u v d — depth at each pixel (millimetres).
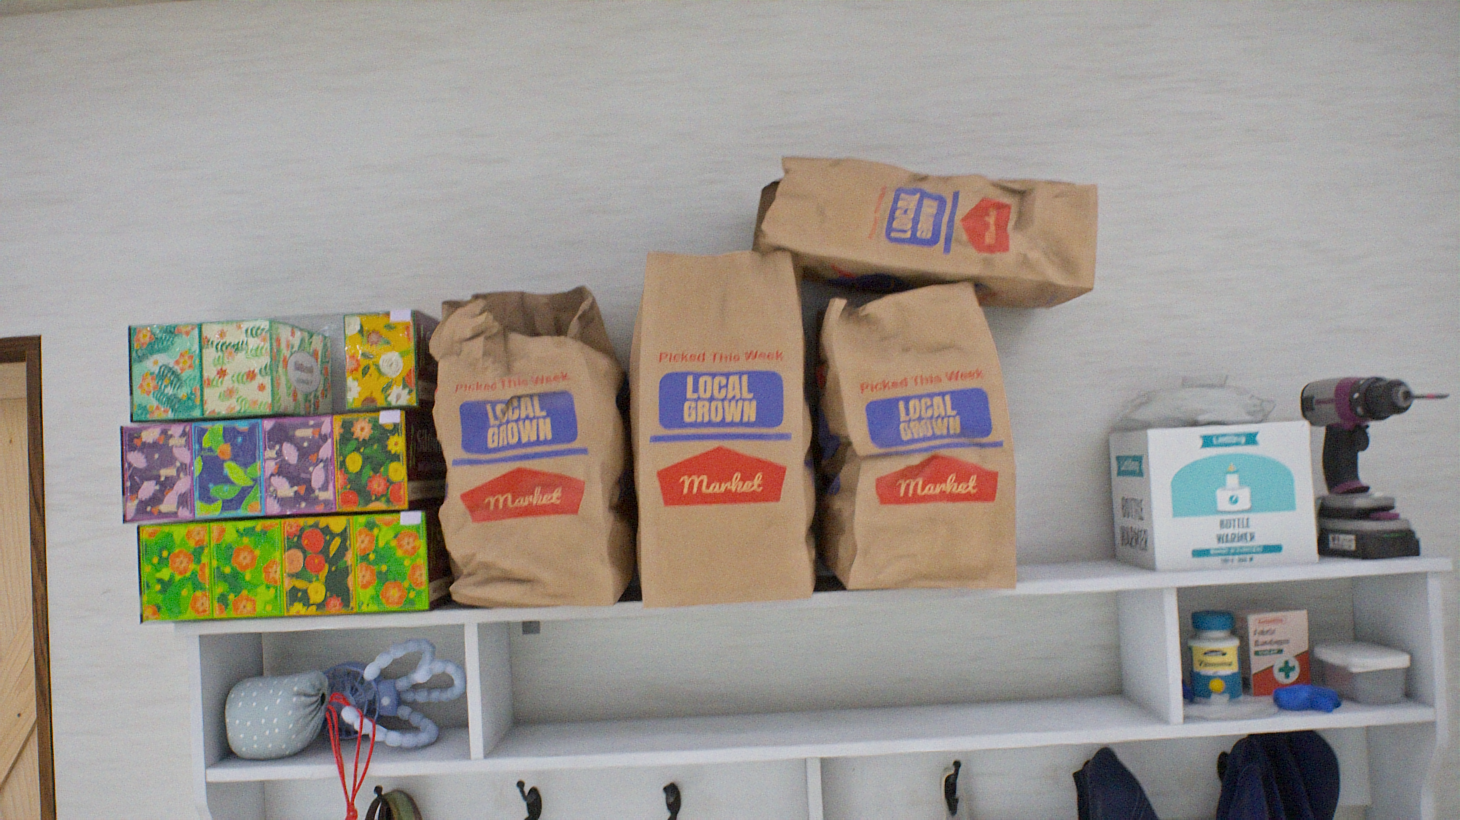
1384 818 1438
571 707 1527
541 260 1556
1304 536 1350
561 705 1527
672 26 1568
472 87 1569
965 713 1445
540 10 1573
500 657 1458
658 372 1284
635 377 1309
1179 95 1549
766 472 1257
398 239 1562
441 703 1530
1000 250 1263
